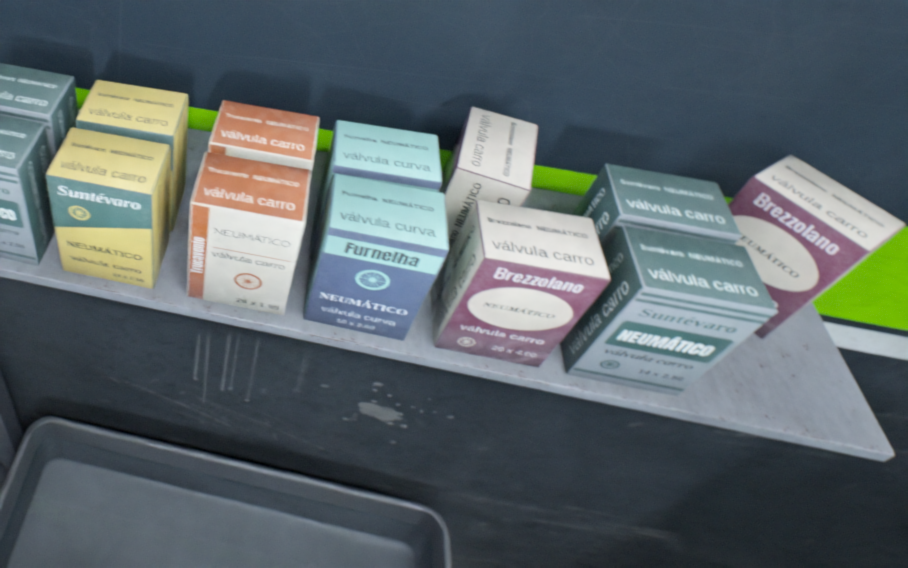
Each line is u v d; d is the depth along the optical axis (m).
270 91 0.604
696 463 0.875
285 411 1.024
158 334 0.946
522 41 0.517
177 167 0.523
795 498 0.882
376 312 0.473
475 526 1.167
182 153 0.538
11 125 0.483
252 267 0.469
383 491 1.149
